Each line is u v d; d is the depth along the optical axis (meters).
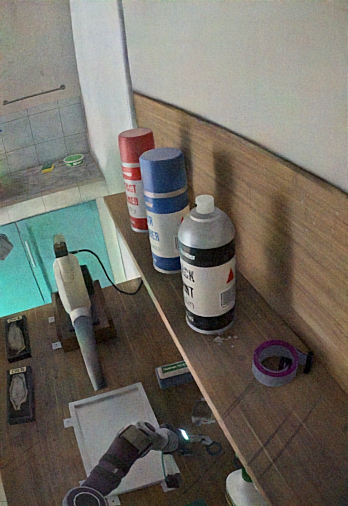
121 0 0.741
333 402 0.363
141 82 0.875
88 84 1.816
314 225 0.365
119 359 1.006
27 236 1.988
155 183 0.510
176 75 0.646
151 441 0.519
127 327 1.112
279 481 0.295
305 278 0.407
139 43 0.797
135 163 0.634
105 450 0.759
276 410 0.368
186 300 0.470
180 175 0.514
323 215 0.346
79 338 0.909
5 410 0.859
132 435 0.505
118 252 2.282
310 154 0.364
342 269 0.338
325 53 0.286
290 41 0.324
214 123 0.561
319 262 0.373
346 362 0.362
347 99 0.285
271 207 0.438
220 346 0.457
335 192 0.324
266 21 0.345
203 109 0.583
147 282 0.581
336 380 0.387
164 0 0.577
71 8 1.841
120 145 0.628
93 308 1.089
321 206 0.345
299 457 0.314
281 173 0.396
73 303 0.977
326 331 0.389
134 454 0.485
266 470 0.308
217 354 0.447
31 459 0.733
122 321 1.136
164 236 0.555
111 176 1.827
